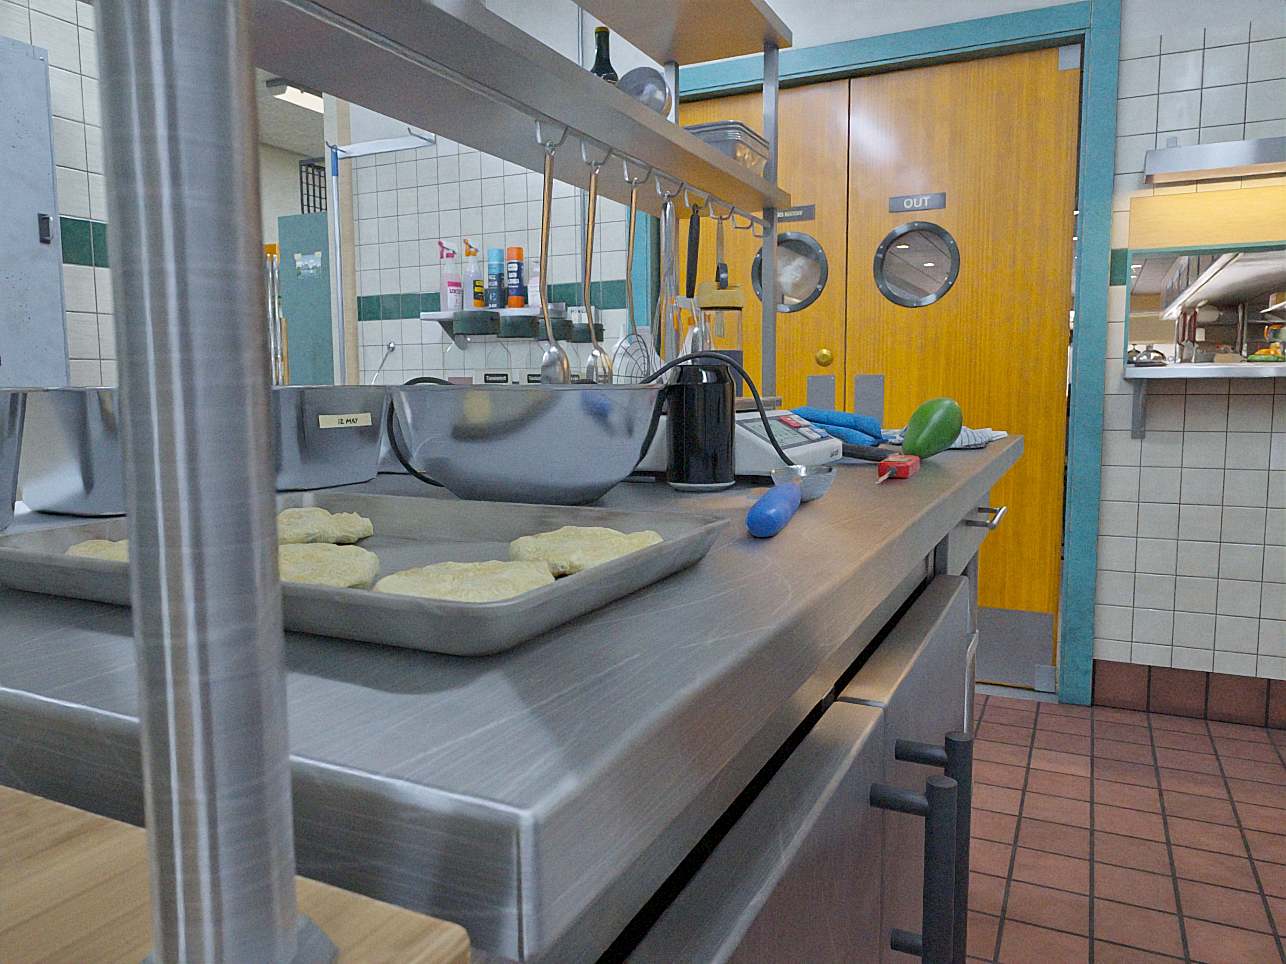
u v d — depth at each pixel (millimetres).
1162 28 2648
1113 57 2692
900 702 792
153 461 155
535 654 346
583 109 1201
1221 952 1644
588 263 1216
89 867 222
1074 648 2890
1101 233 2749
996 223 2937
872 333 3139
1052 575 2964
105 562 403
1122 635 2844
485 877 224
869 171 3093
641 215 3394
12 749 307
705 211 1920
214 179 154
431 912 233
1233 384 2655
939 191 3002
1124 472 2798
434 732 269
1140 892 1839
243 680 163
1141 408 2667
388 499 633
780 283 9427
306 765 250
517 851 219
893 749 771
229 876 164
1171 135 2663
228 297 157
